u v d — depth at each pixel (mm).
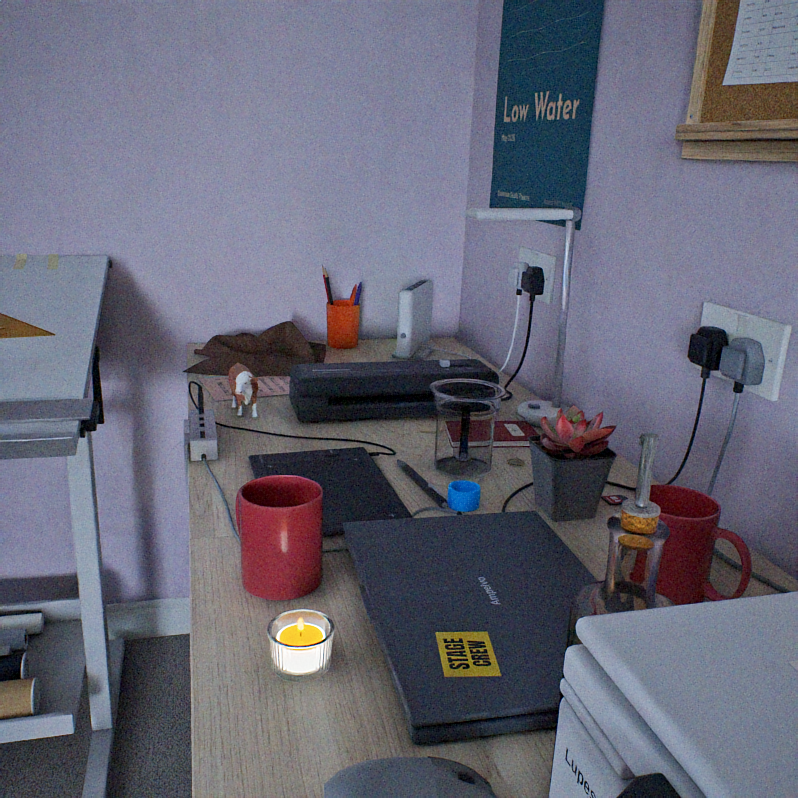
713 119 940
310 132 1687
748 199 905
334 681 643
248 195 1694
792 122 774
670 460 1074
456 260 1853
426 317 1723
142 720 1653
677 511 816
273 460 1071
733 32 900
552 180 1377
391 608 704
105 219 1639
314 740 578
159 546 1884
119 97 1578
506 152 1569
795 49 809
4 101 1531
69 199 1611
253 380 1223
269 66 1629
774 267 869
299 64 1641
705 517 740
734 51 897
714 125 888
